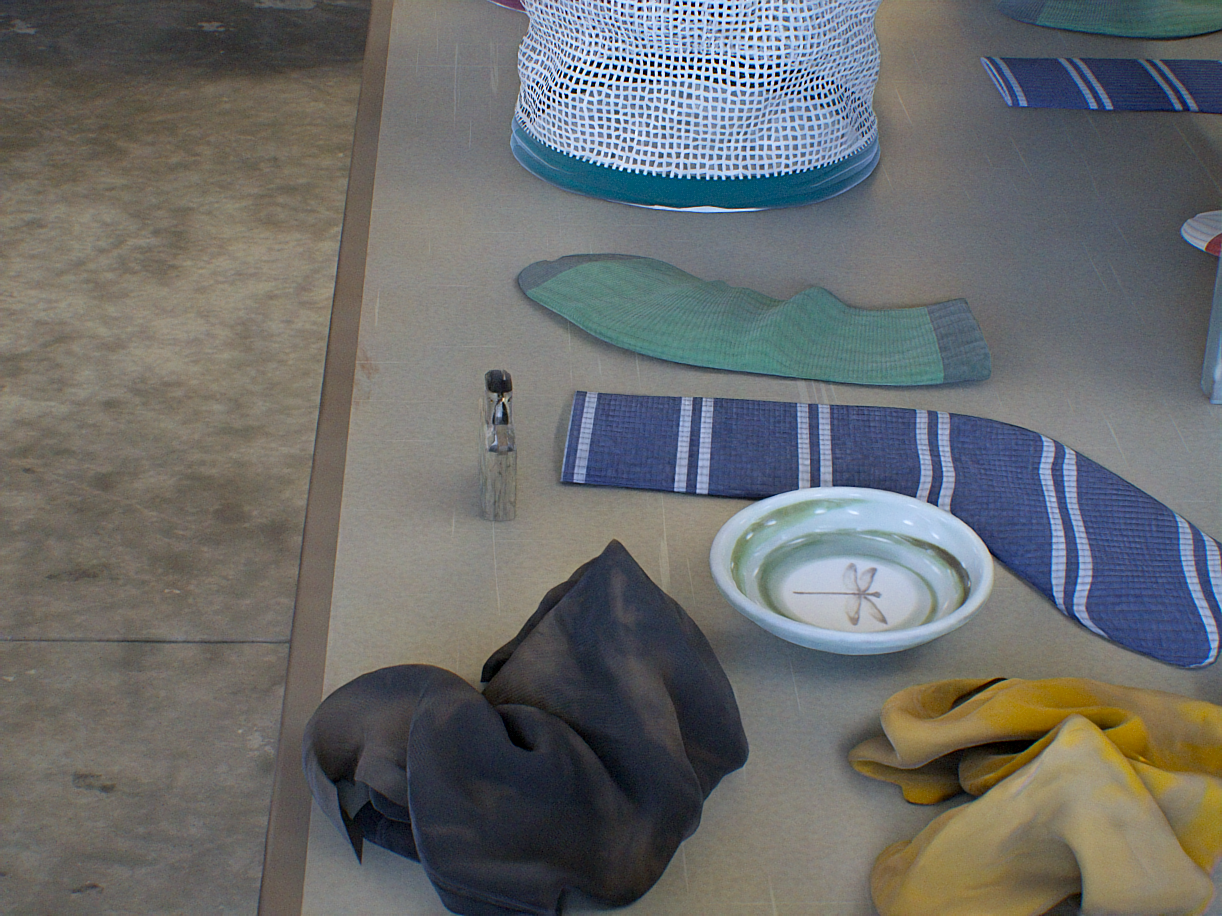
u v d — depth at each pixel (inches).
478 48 55.64
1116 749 29.03
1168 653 34.35
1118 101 53.64
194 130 144.91
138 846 85.66
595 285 43.71
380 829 30.28
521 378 41.33
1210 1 59.42
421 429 39.65
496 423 36.99
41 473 108.51
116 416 113.39
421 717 30.39
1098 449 39.78
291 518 105.79
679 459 38.67
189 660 95.97
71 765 89.67
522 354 42.12
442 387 40.96
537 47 48.80
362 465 38.55
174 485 107.96
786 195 47.87
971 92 54.19
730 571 34.69
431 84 53.51
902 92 54.02
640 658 30.81
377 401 40.45
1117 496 38.12
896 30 57.70
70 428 112.24
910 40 57.11
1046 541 36.81
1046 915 29.32
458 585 35.54
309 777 30.50
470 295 44.13
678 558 36.39
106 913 82.41
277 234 132.00
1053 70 55.07
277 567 102.25
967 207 48.43
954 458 38.98
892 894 28.96
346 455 38.83
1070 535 36.97
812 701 33.23
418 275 44.81
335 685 33.21
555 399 40.71
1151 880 28.76
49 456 109.88
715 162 47.39
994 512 37.53
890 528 35.99
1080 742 28.79
